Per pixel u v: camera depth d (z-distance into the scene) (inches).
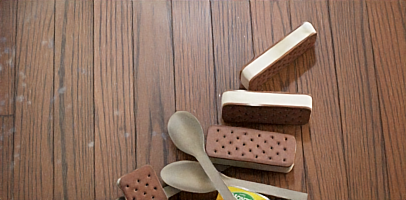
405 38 48.61
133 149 46.66
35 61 48.42
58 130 47.06
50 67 48.29
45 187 46.02
